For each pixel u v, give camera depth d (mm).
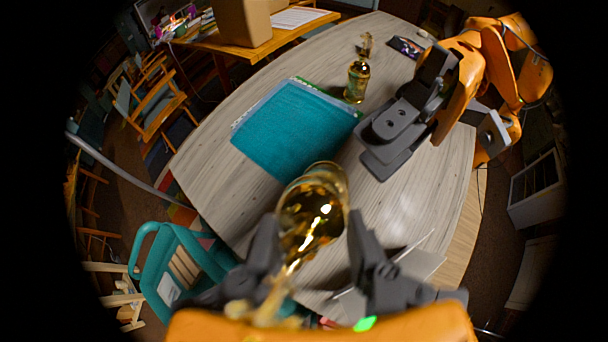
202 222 960
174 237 311
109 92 1414
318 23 538
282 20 541
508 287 563
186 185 314
